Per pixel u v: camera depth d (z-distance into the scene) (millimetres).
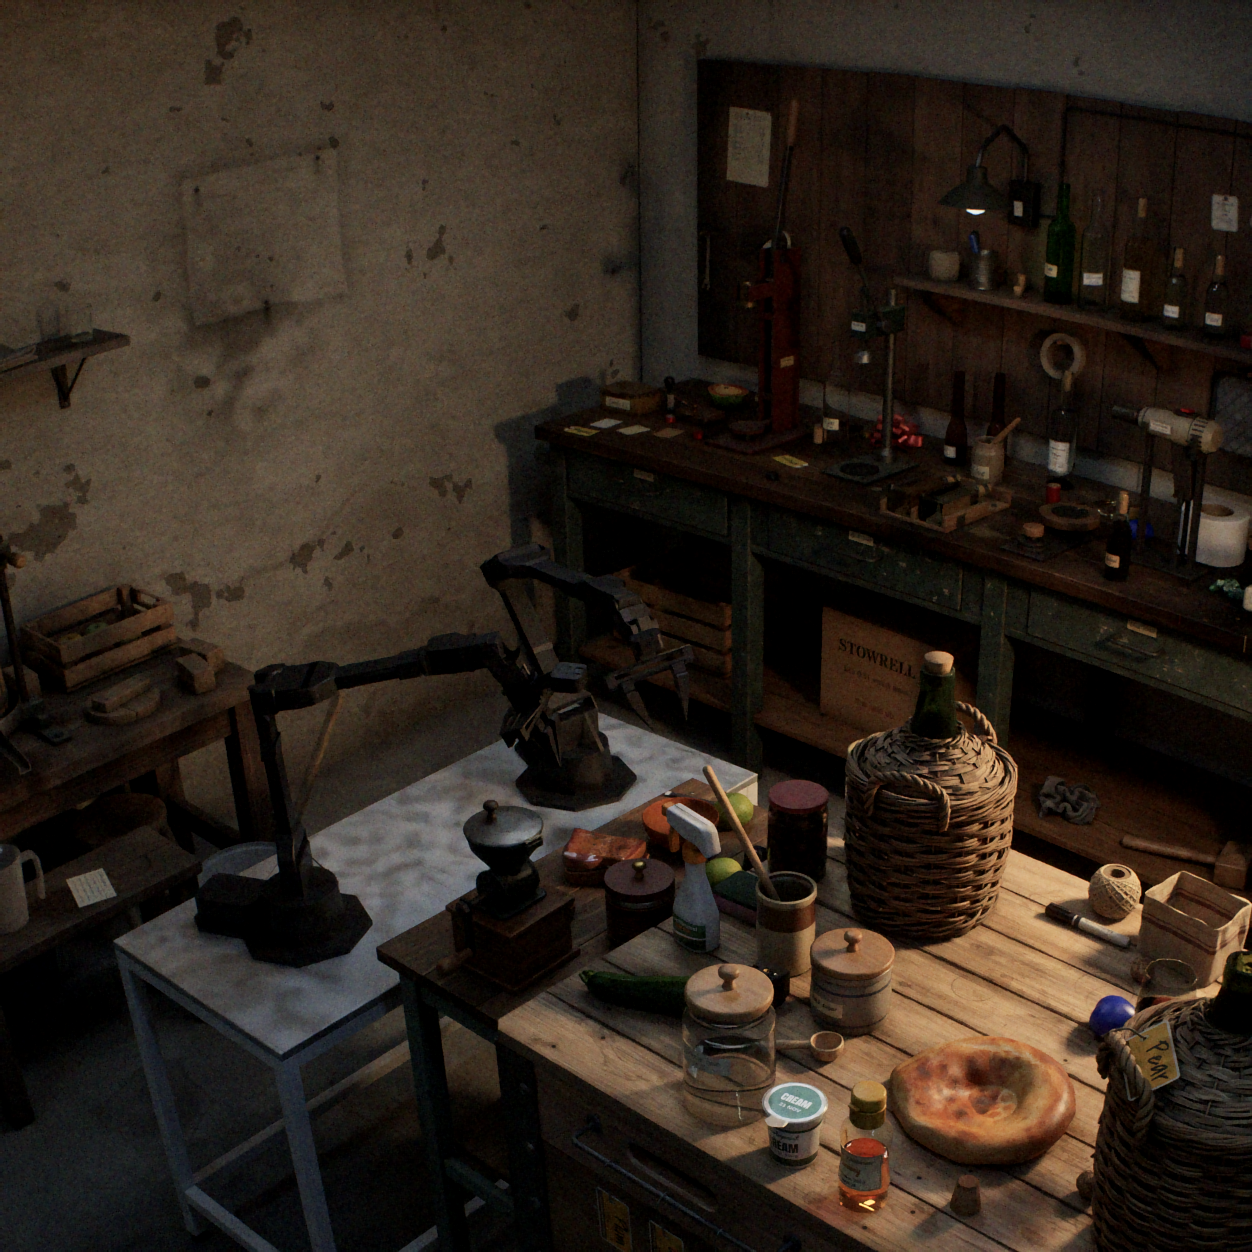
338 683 2455
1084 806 3966
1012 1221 1899
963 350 4093
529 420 4642
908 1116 2002
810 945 2269
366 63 3711
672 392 4622
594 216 4493
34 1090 3414
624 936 2464
